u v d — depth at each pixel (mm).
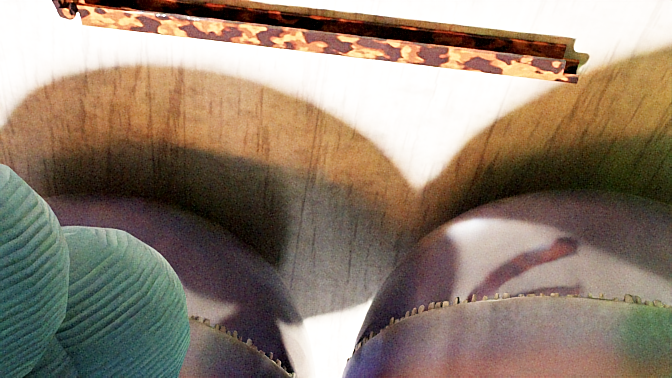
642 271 215
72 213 262
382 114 251
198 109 260
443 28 225
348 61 238
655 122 240
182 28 228
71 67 253
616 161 254
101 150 280
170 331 62
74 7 230
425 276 236
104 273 61
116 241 63
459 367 211
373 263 308
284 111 256
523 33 223
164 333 62
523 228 230
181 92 255
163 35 239
